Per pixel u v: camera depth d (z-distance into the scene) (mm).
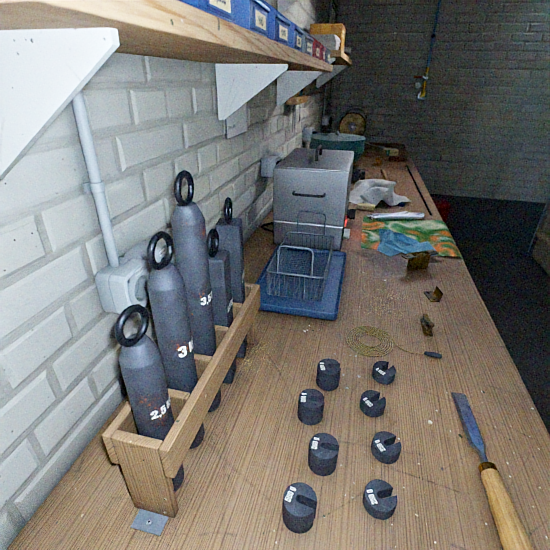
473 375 668
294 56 710
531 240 3419
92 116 470
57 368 467
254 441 541
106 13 208
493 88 2931
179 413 451
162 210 673
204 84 784
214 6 350
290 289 901
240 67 807
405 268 1051
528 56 2783
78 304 491
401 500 465
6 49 277
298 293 849
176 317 411
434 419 580
